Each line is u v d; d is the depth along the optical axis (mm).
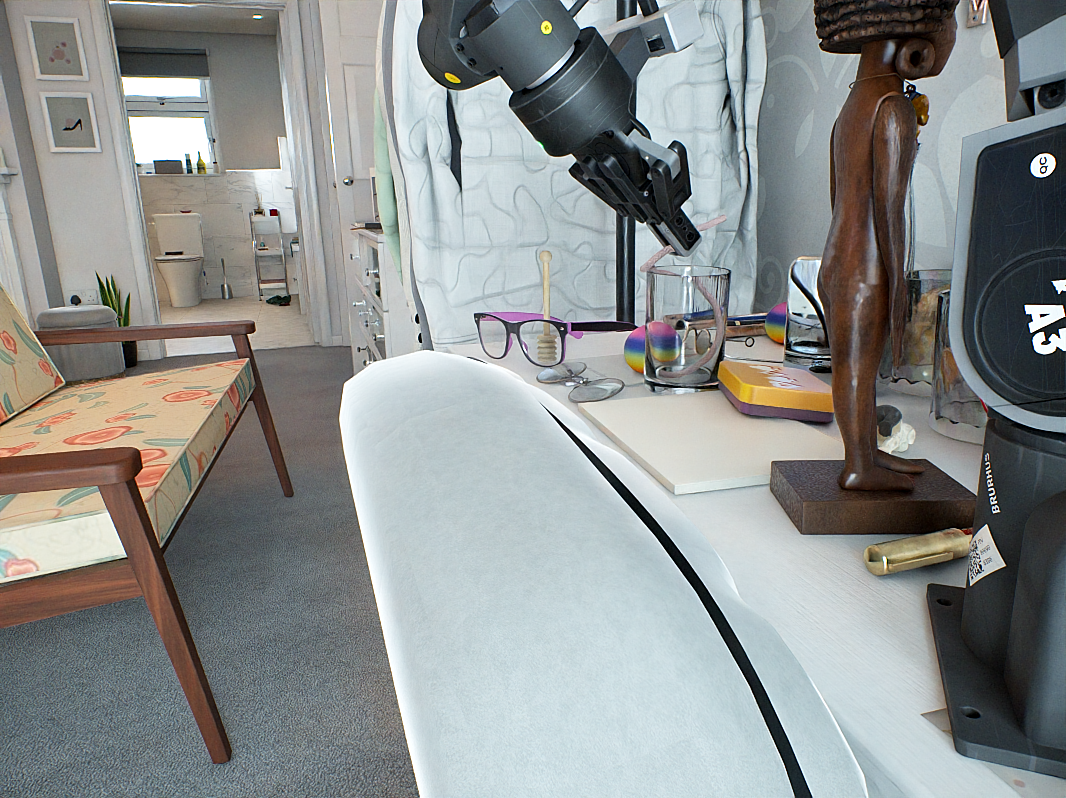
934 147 896
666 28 506
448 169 999
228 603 1832
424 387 351
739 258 1182
